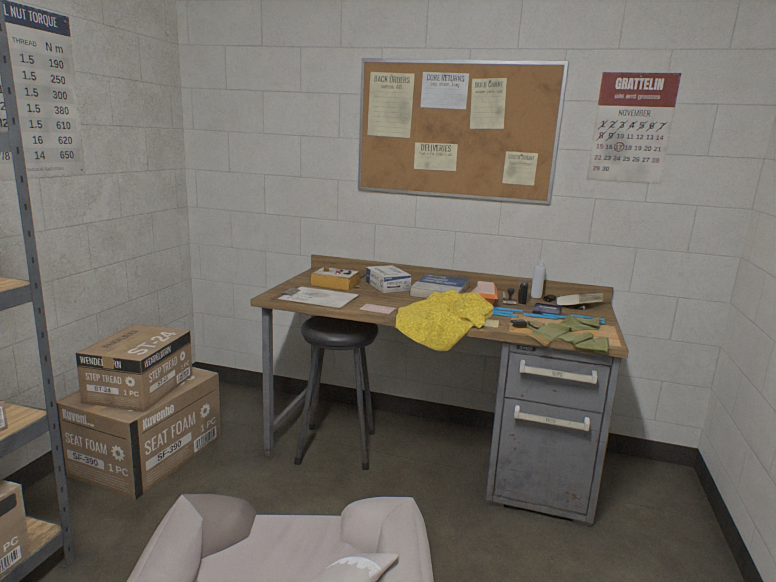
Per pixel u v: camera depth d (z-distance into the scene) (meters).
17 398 2.153
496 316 2.237
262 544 1.876
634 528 2.187
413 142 2.585
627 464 2.621
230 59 2.746
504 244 2.608
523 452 2.174
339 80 2.626
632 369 2.593
